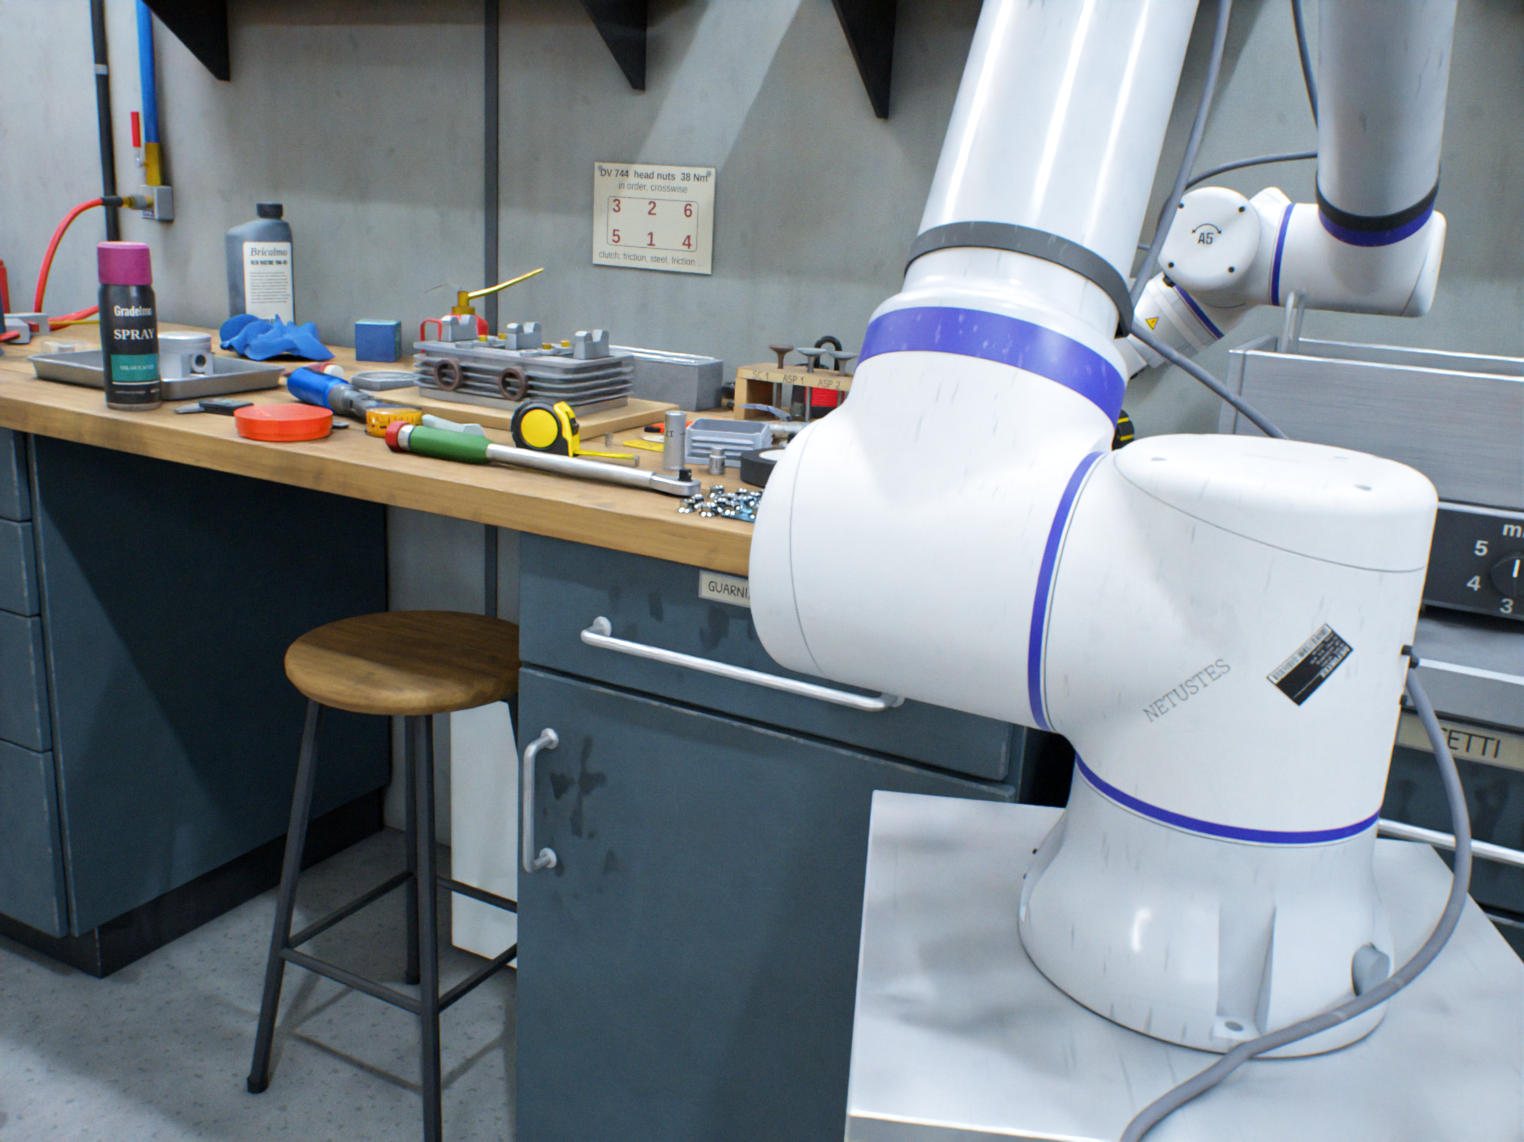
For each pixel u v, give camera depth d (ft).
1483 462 3.475
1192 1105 2.096
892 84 5.995
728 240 6.535
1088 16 2.601
